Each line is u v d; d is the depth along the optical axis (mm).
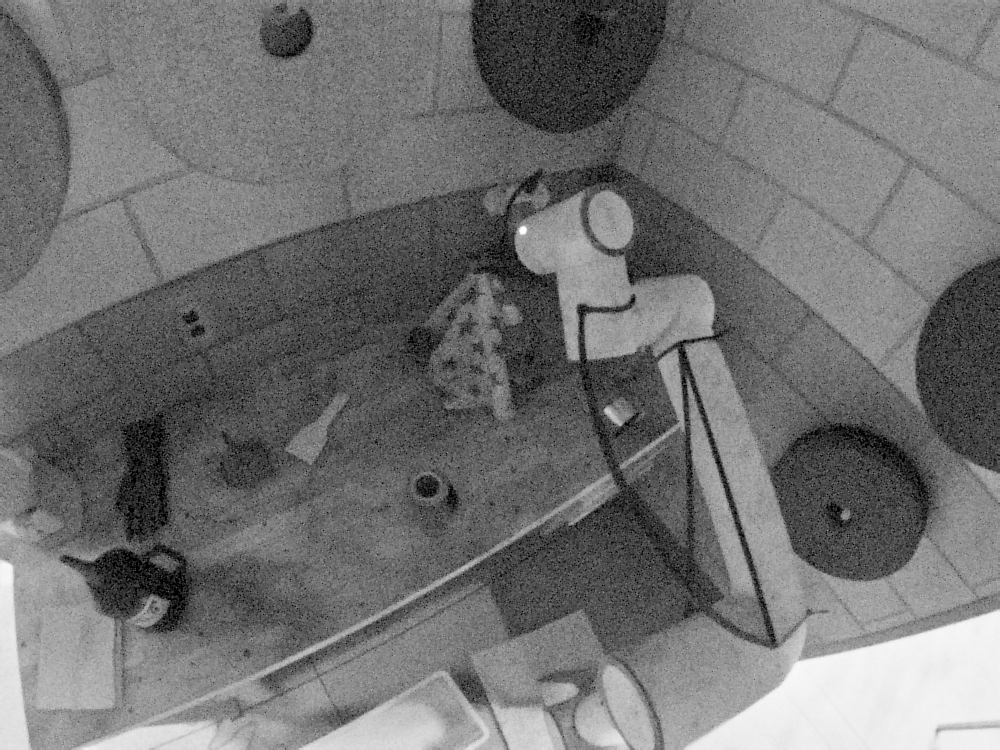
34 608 520
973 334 510
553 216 452
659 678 298
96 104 416
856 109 595
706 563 1509
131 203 553
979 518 600
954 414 576
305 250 847
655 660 316
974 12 341
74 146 431
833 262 775
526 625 1458
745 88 770
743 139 836
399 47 582
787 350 958
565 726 549
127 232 579
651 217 1172
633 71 870
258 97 518
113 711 460
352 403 948
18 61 274
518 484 869
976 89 396
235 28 425
